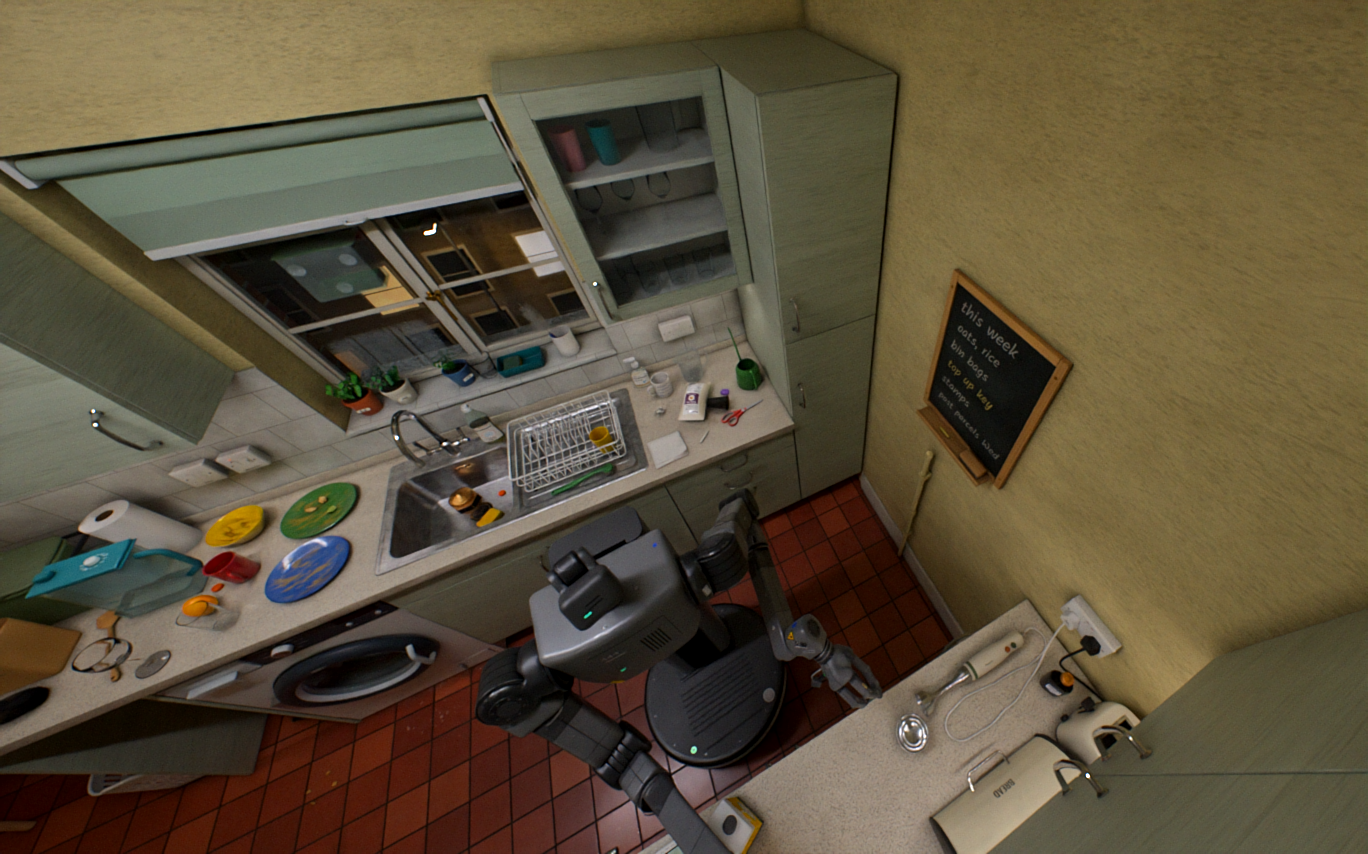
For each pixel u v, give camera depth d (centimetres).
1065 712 130.3
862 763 122.6
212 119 107.3
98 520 144.2
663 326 200.7
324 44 107.6
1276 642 76.4
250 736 192.6
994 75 92.5
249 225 126.1
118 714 158.1
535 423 197.5
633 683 210.6
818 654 118.3
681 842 86.3
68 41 92.3
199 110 105.6
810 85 110.8
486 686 86.6
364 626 161.8
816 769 121.8
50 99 95.7
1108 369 92.4
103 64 95.9
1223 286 69.0
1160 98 67.9
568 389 203.3
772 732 198.8
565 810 182.0
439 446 180.1
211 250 134.2
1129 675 119.1
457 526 184.8
